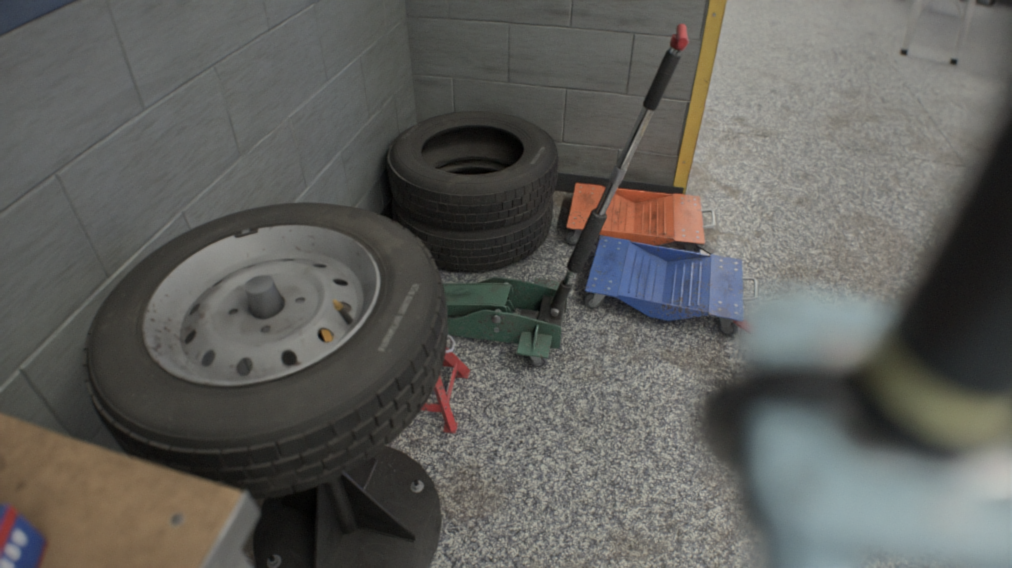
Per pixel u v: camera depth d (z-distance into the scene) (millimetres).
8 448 495
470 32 2112
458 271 2053
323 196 1740
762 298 131
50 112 839
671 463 1482
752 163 2627
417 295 875
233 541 463
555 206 2361
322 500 1191
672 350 1773
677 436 1543
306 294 918
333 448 742
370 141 1998
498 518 1372
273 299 874
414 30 2154
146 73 1017
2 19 728
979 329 80
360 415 746
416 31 2155
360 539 1318
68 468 483
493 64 2169
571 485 1437
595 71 2097
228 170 1300
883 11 4628
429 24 2127
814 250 2146
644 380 1686
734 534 1335
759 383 108
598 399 1635
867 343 105
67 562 419
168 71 1069
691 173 2557
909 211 2351
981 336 80
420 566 1273
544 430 1558
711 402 115
